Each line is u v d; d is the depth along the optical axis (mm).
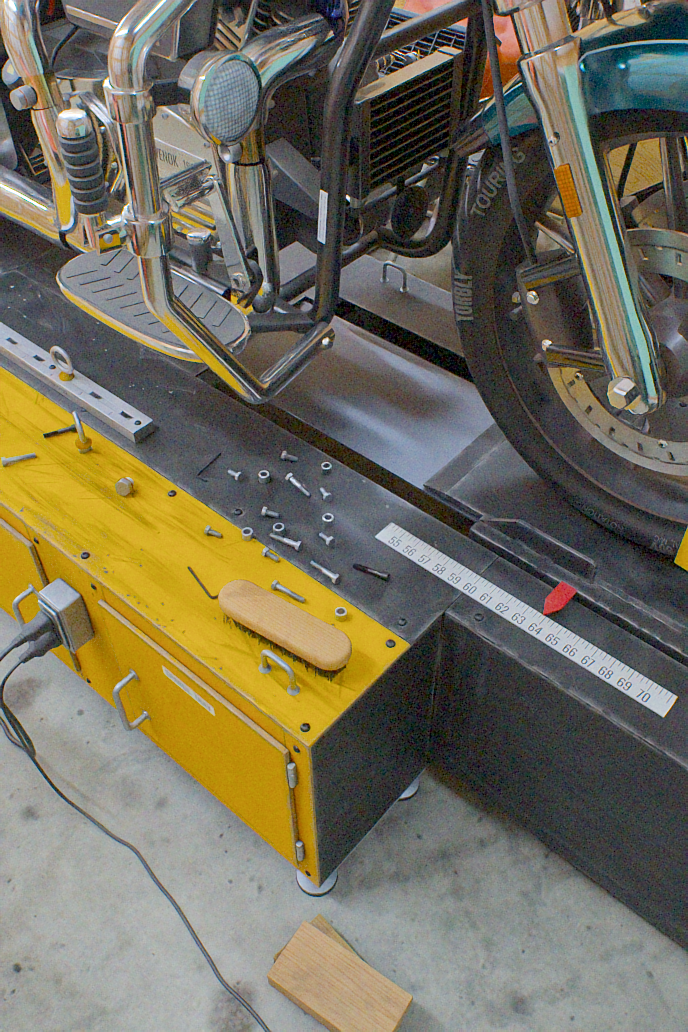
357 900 1403
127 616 1246
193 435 1442
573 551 1204
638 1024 1283
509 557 1261
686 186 1046
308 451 1414
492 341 1210
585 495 1245
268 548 1262
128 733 1603
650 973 1328
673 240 935
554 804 1293
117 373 1551
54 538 1295
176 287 1221
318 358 1589
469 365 1249
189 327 1009
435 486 1357
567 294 1040
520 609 1200
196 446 1424
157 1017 1294
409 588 1228
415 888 1415
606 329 963
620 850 1245
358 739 1186
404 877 1426
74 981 1327
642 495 1212
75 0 1153
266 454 1410
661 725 1083
